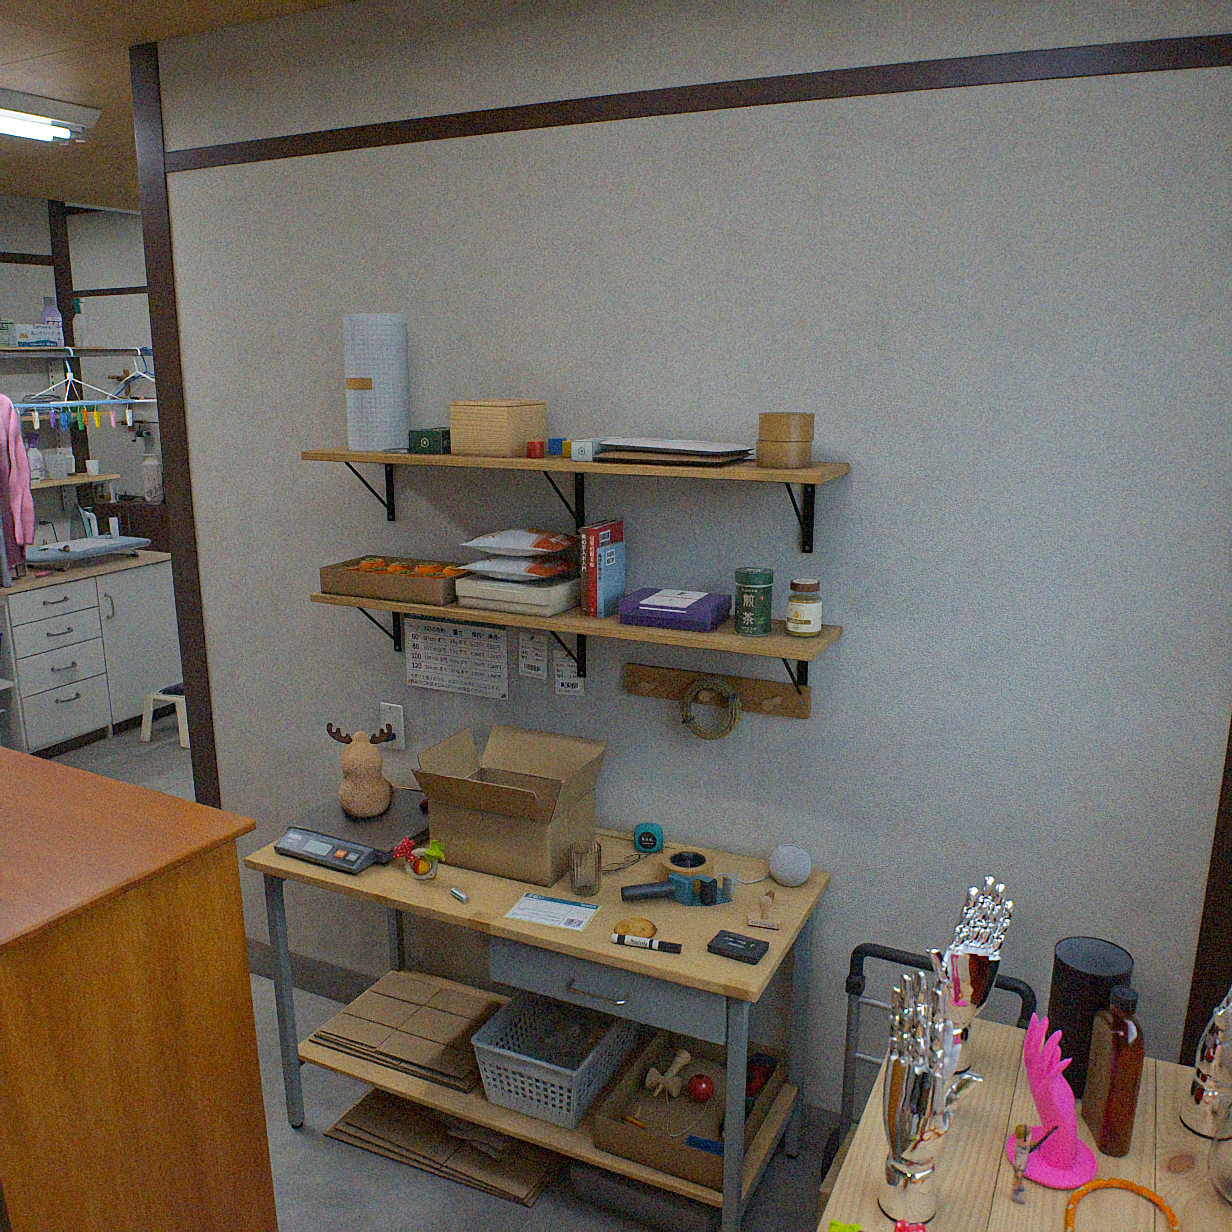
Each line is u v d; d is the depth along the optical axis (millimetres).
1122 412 1889
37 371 5262
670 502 2307
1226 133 1730
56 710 4916
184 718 5094
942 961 1461
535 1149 2465
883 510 2112
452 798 2296
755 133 2065
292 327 2650
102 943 1593
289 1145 2504
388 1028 2588
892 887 2269
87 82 3026
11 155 4065
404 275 2478
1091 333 1884
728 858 2390
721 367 2195
